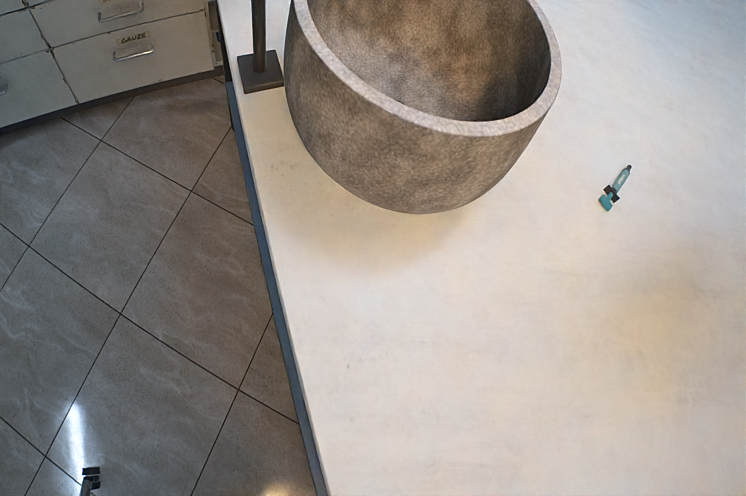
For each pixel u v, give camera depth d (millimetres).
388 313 433
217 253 1176
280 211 472
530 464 375
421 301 443
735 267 510
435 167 352
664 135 613
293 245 456
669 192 557
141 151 1296
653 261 497
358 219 478
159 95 1401
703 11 853
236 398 1013
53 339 1014
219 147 1331
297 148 512
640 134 604
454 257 469
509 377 414
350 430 379
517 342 432
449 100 552
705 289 487
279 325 877
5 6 867
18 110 1144
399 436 380
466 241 480
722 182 585
